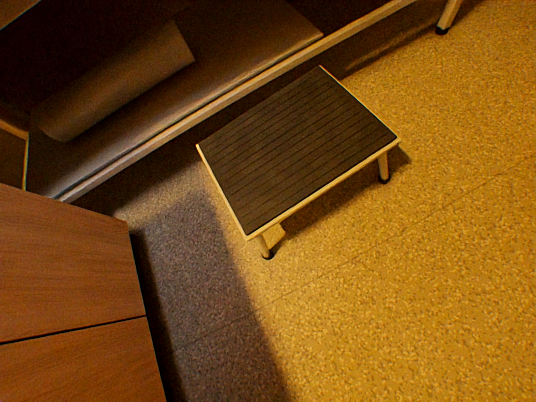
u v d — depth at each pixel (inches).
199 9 32.46
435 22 32.44
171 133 25.69
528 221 21.31
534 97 25.17
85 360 16.01
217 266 27.90
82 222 22.22
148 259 30.64
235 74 25.48
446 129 26.59
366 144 18.96
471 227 22.48
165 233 31.38
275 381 22.17
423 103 28.49
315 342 22.54
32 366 13.08
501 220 21.97
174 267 29.28
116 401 16.40
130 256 26.11
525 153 23.44
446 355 19.50
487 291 20.32
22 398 11.93
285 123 21.73
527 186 22.35
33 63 33.62
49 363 13.94
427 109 28.07
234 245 28.30
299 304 24.16
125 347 19.51
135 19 35.18
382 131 19.06
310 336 22.84
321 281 24.42
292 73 35.74
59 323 15.73
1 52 30.81
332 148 19.64
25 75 34.33
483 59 28.47
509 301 19.62
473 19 30.98
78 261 19.68
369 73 32.14
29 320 14.17
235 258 27.69
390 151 27.44
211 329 25.47
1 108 36.29
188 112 25.44
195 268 28.52
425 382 19.22
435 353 19.76
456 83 28.28
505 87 26.46
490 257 21.17
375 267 23.55
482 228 22.18
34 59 33.28
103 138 27.57
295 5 41.66
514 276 20.15
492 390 17.85
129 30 36.03
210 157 22.56
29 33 30.66
